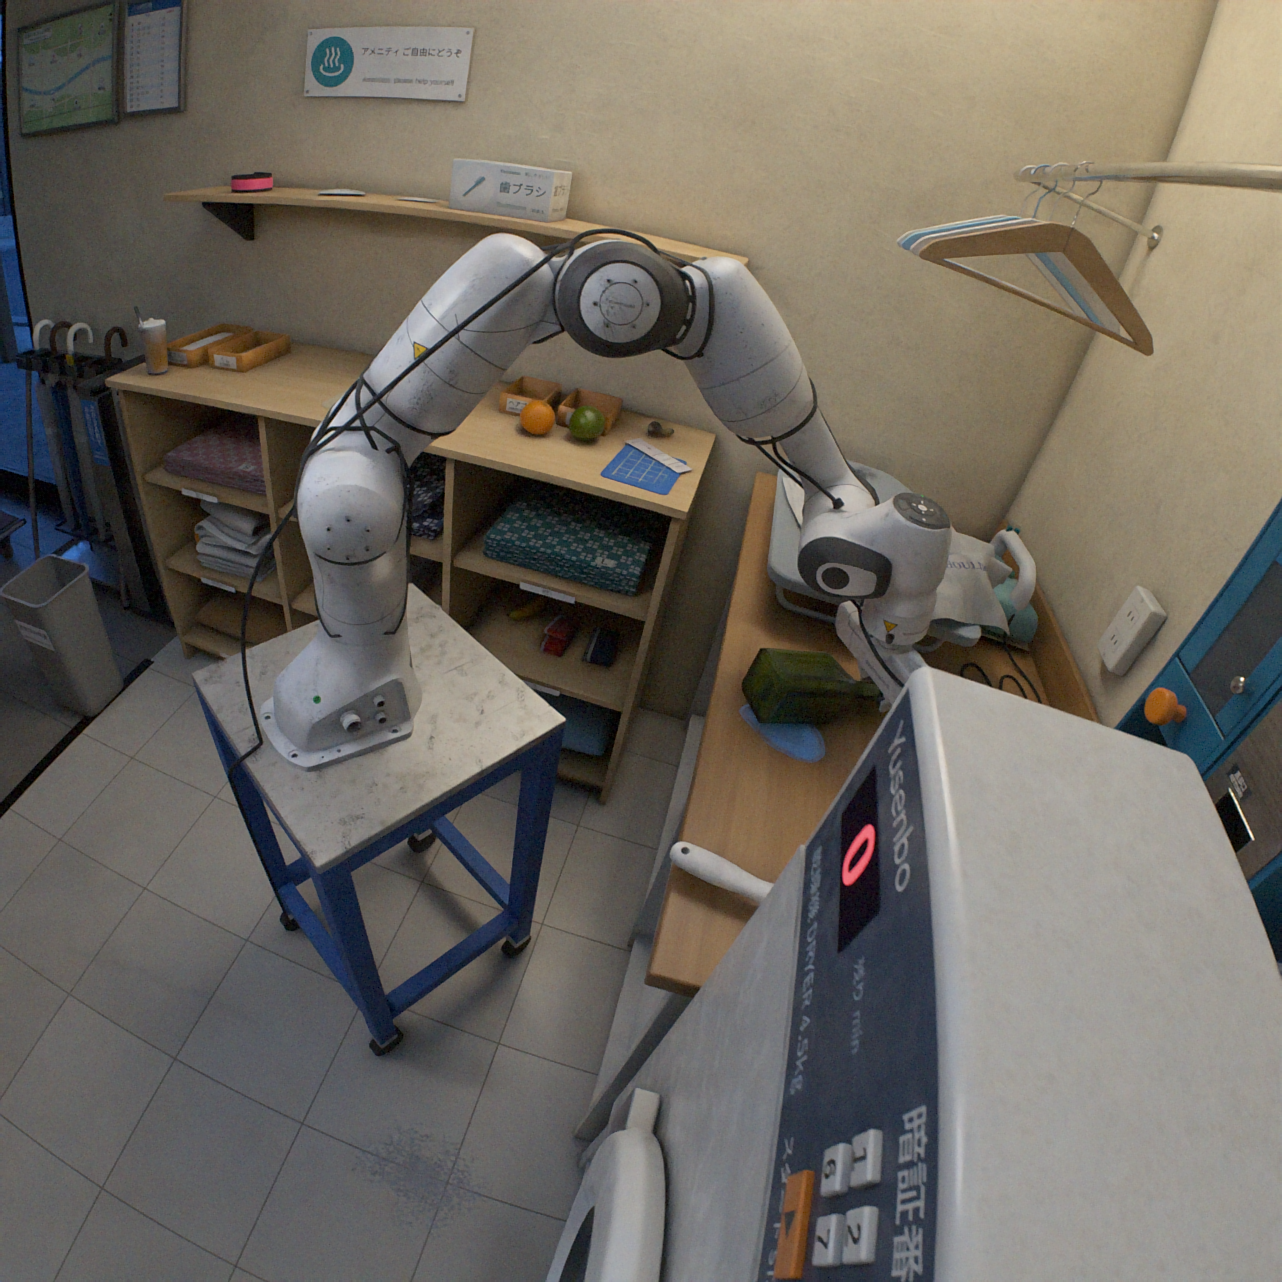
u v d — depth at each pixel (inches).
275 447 53.03
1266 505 24.53
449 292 21.68
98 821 55.14
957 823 8.62
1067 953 7.22
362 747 32.12
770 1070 11.62
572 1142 44.71
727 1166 11.65
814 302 49.73
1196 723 19.33
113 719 64.31
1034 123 36.49
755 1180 9.98
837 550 28.78
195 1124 39.00
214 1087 41.48
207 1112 39.94
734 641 39.22
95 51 42.68
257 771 30.09
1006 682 41.72
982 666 42.55
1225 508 27.62
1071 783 9.67
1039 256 35.98
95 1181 33.33
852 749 34.17
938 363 50.07
